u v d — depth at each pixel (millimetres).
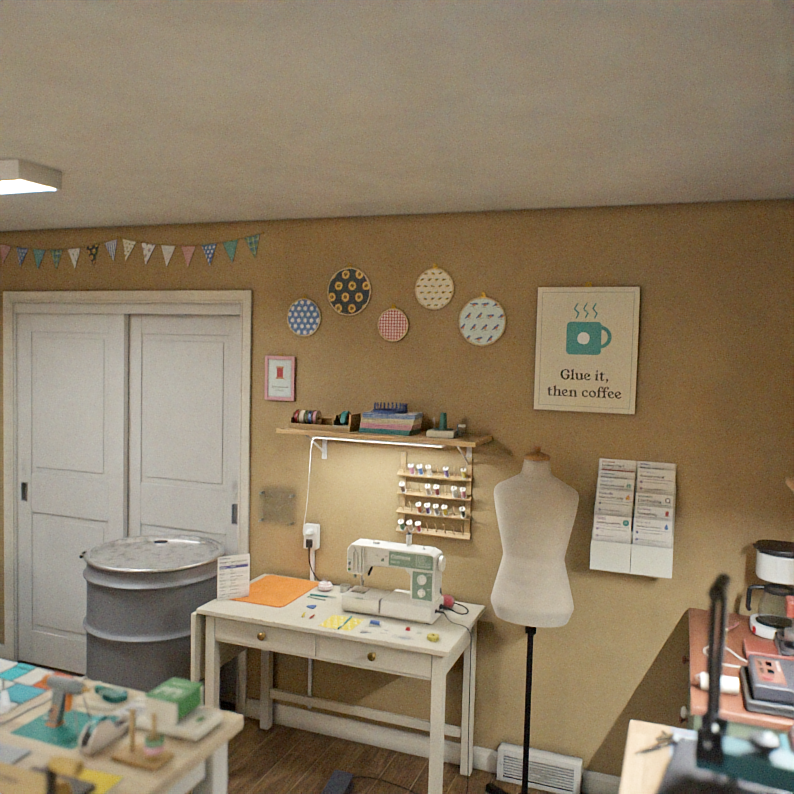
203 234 3716
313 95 1799
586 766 3163
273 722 3682
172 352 3890
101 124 2082
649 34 1409
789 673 2168
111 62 1619
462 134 2090
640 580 3053
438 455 3335
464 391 3280
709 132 2010
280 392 3592
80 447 4076
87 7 1356
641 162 2340
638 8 1304
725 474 2923
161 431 3936
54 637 4200
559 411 3138
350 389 3472
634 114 1877
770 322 2844
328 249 3480
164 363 3910
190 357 3852
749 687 2214
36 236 4095
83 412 4058
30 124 2098
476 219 3227
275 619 3036
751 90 1687
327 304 3494
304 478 3576
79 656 4141
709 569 2958
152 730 1677
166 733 1797
